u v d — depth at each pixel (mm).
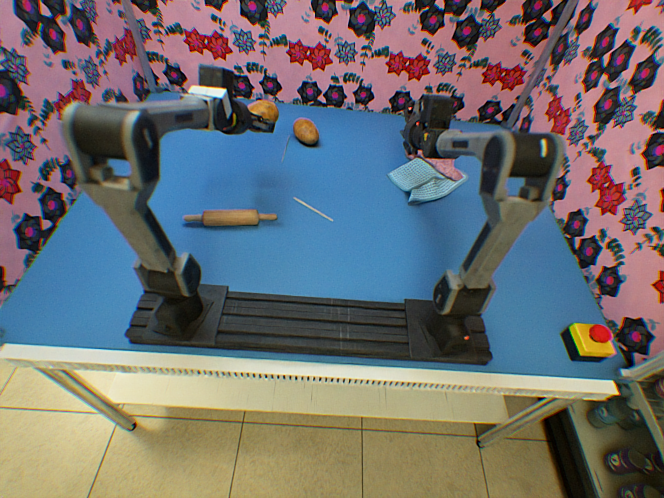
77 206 958
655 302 763
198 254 898
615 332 857
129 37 1168
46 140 853
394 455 1358
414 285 900
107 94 1075
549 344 832
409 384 768
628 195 851
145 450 1293
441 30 1167
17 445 1266
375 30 1172
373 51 1222
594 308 908
